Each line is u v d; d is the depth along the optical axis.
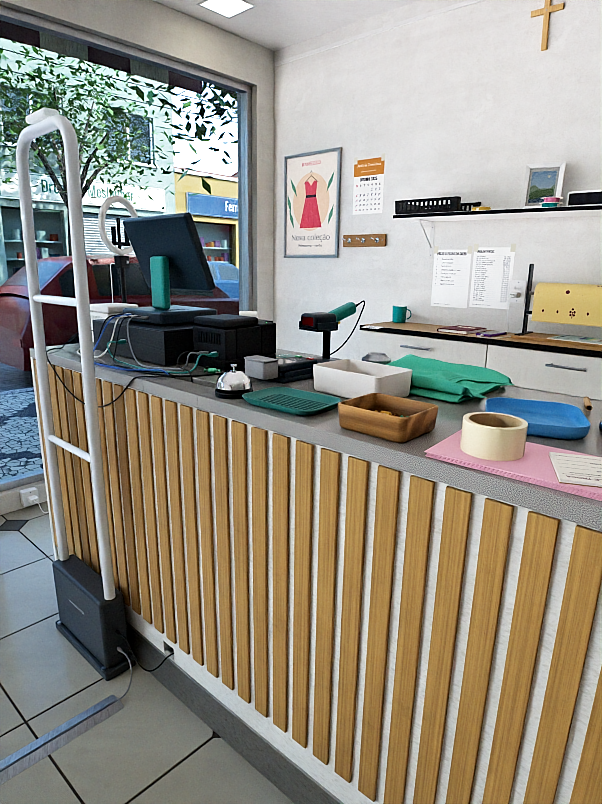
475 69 2.461
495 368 2.325
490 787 0.801
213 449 1.144
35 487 2.633
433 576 0.815
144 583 1.469
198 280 1.559
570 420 0.980
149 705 1.442
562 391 2.150
